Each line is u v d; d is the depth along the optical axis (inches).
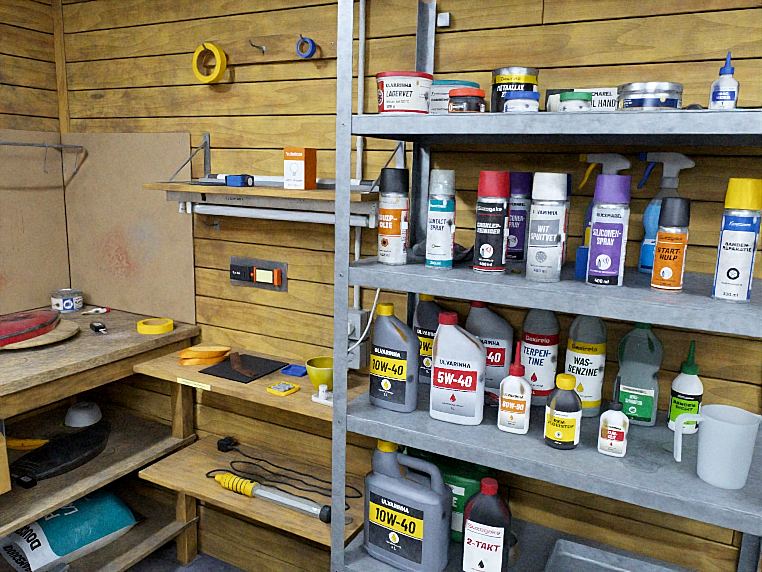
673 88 38.69
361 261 51.75
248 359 71.66
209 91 72.85
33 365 62.15
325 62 64.99
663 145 51.23
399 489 52.29
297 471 72.40
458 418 49.51
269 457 75.66
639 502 40.96
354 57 63.33
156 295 81.82
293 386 62.55
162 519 82.98
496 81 50.59
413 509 51.31
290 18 66.16
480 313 55.55
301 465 73.88
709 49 48.71
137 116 79.00
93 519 75.30
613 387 56.15
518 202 52.72
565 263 53.97
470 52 57.64
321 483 69.83
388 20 60.96
